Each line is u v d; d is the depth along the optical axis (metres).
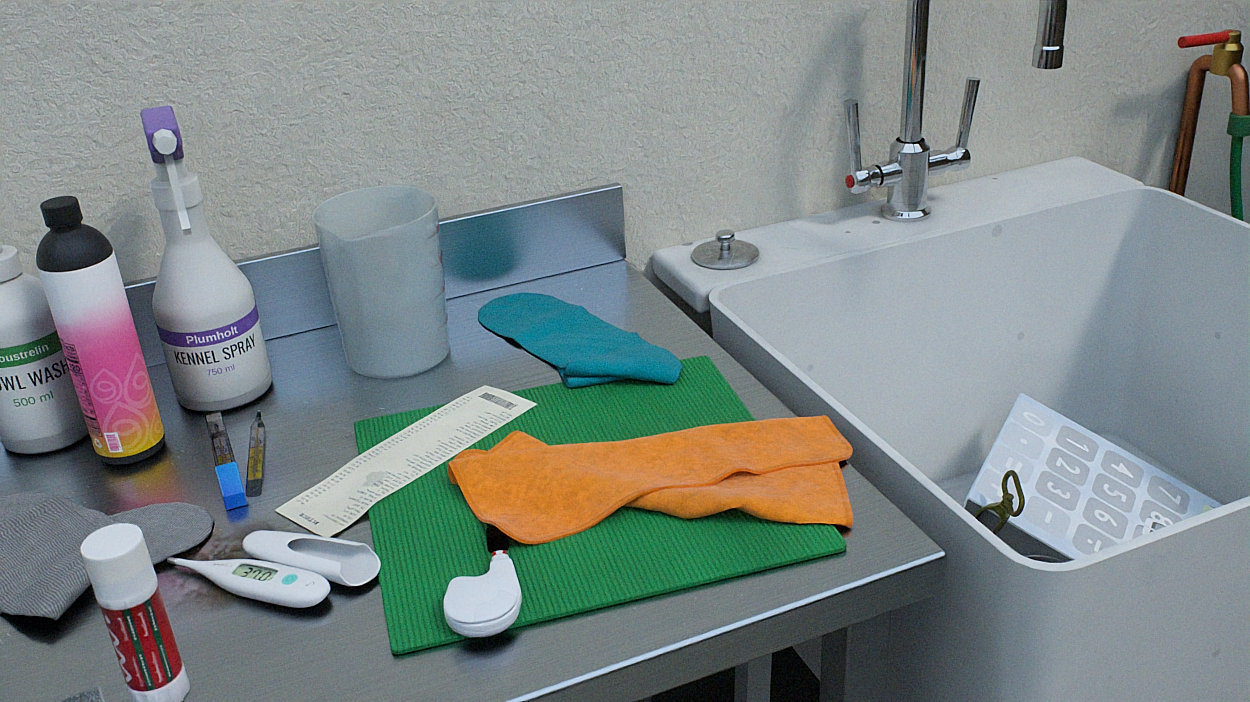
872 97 1.275
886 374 1.281
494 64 1.094
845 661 0.838
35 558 0.818
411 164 1.104
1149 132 1.459
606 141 1.173
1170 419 1.356
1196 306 1.293
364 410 0.987
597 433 0.929
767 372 1.054
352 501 0.869
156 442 0.941
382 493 0.871
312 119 1.050
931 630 0.908
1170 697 0.901
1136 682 0.868
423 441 0.932
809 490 0.840
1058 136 1.403
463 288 1.166
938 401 1.325
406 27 1.048
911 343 1.278
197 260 0.950
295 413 0.989
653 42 1.148
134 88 0.981
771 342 1.205
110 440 0.919
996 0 1.285
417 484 0.881
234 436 0.962
